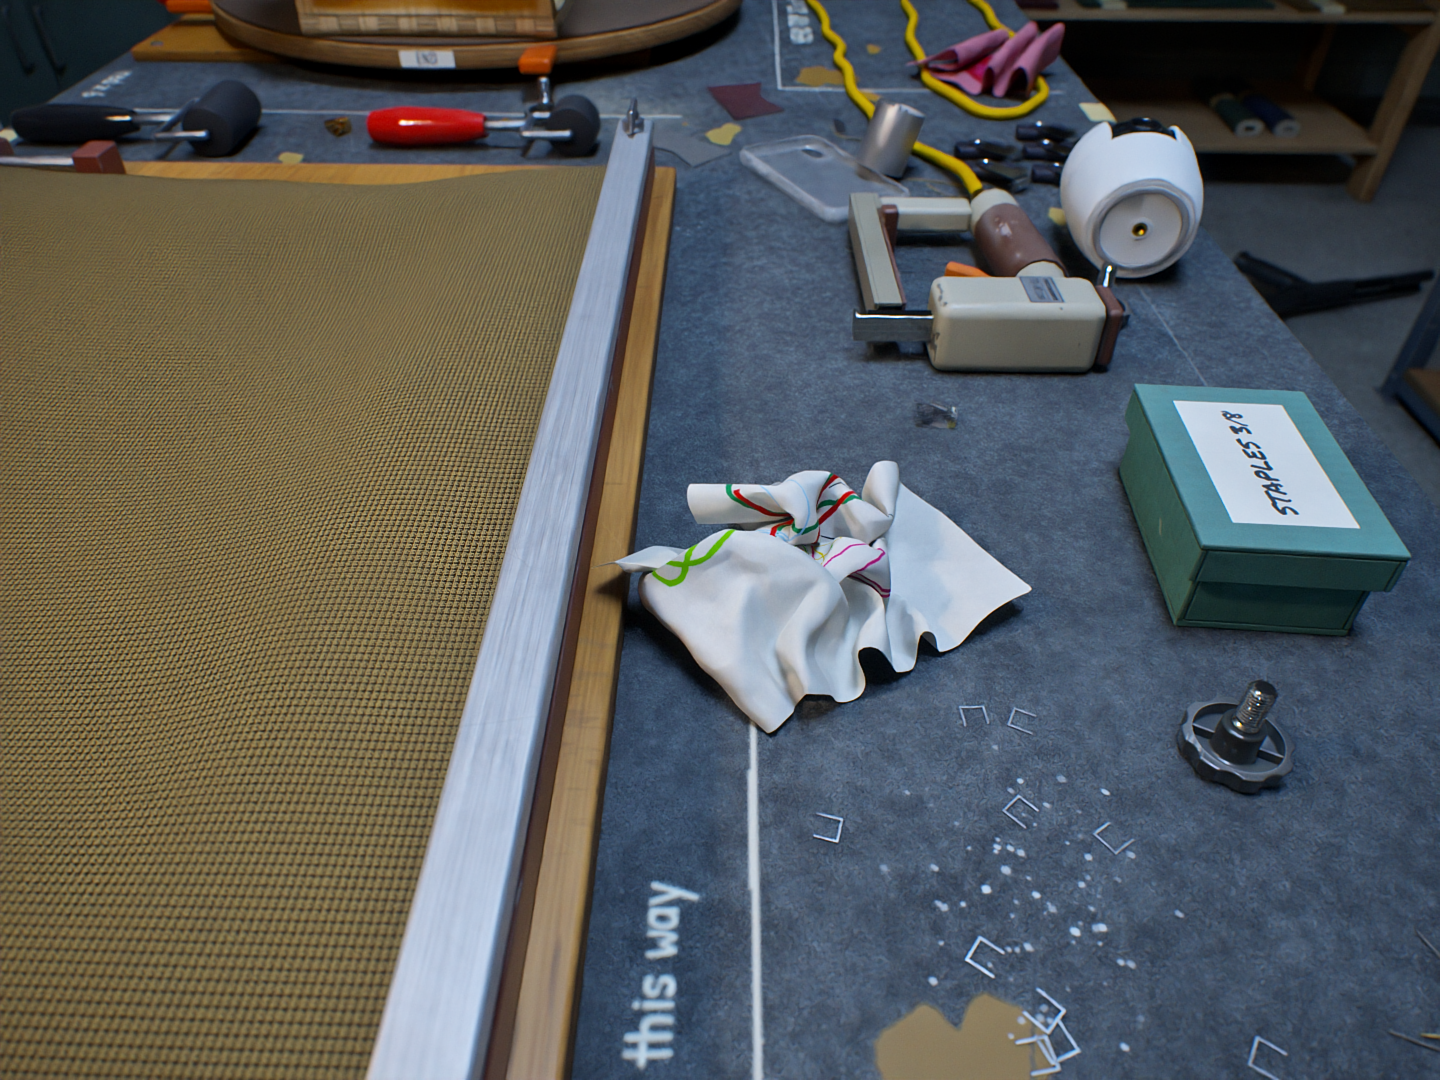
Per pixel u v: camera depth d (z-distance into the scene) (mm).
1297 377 589
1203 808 365
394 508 417
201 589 400
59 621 396
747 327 631
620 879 342
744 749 384
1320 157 3233
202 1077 249
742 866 346
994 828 358
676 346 612
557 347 519
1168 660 419
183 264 611
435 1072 236
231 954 273
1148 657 421
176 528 436
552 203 659
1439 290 1997
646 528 482
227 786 314
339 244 624
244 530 426
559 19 974
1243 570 406
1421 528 485
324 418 488
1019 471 518
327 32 956
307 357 543
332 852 296
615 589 421
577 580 393
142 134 887
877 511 432
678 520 487
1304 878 344
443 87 990
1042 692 406
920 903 336
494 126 848
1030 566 463
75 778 329
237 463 472
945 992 313
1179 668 416
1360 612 441
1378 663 419
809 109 946
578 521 394
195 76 1013
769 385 579
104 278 602
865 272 629
